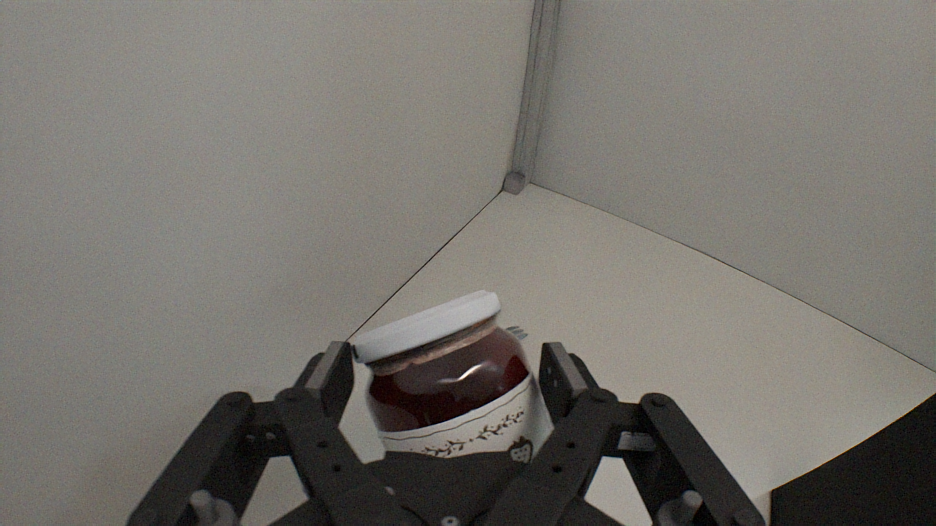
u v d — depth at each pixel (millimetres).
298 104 217
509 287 457
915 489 97
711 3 339
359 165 297
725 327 413
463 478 75
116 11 99
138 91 125
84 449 140
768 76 344
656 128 480
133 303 160
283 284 271
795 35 294
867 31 230
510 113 530
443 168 423
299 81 209
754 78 357
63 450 127
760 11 306
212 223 195
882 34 218
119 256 146
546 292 454
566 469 69
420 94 327
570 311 431
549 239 535
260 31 169
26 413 106
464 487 72
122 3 99
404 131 331
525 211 586
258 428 93
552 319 421
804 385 333
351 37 228
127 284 154
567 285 464
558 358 129
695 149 461
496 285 459
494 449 120
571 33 471
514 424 125
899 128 252
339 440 78
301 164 242
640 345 393
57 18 78
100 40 99
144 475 186
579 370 127
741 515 50
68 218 115
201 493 59
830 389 323
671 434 82
